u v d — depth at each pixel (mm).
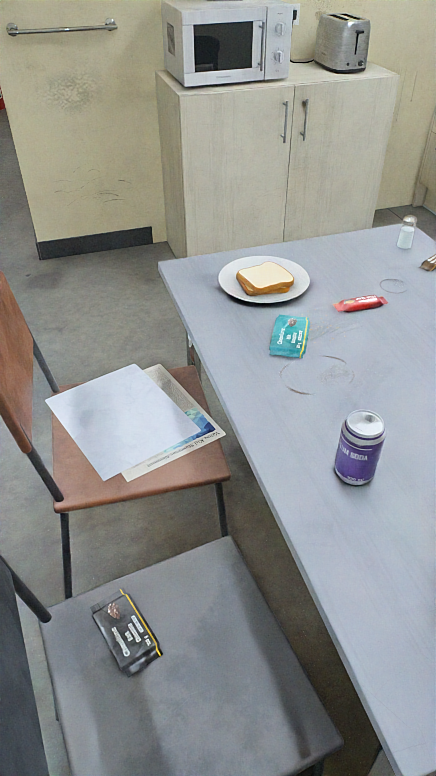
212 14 2191
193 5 2258
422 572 795
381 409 1046
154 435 1380
